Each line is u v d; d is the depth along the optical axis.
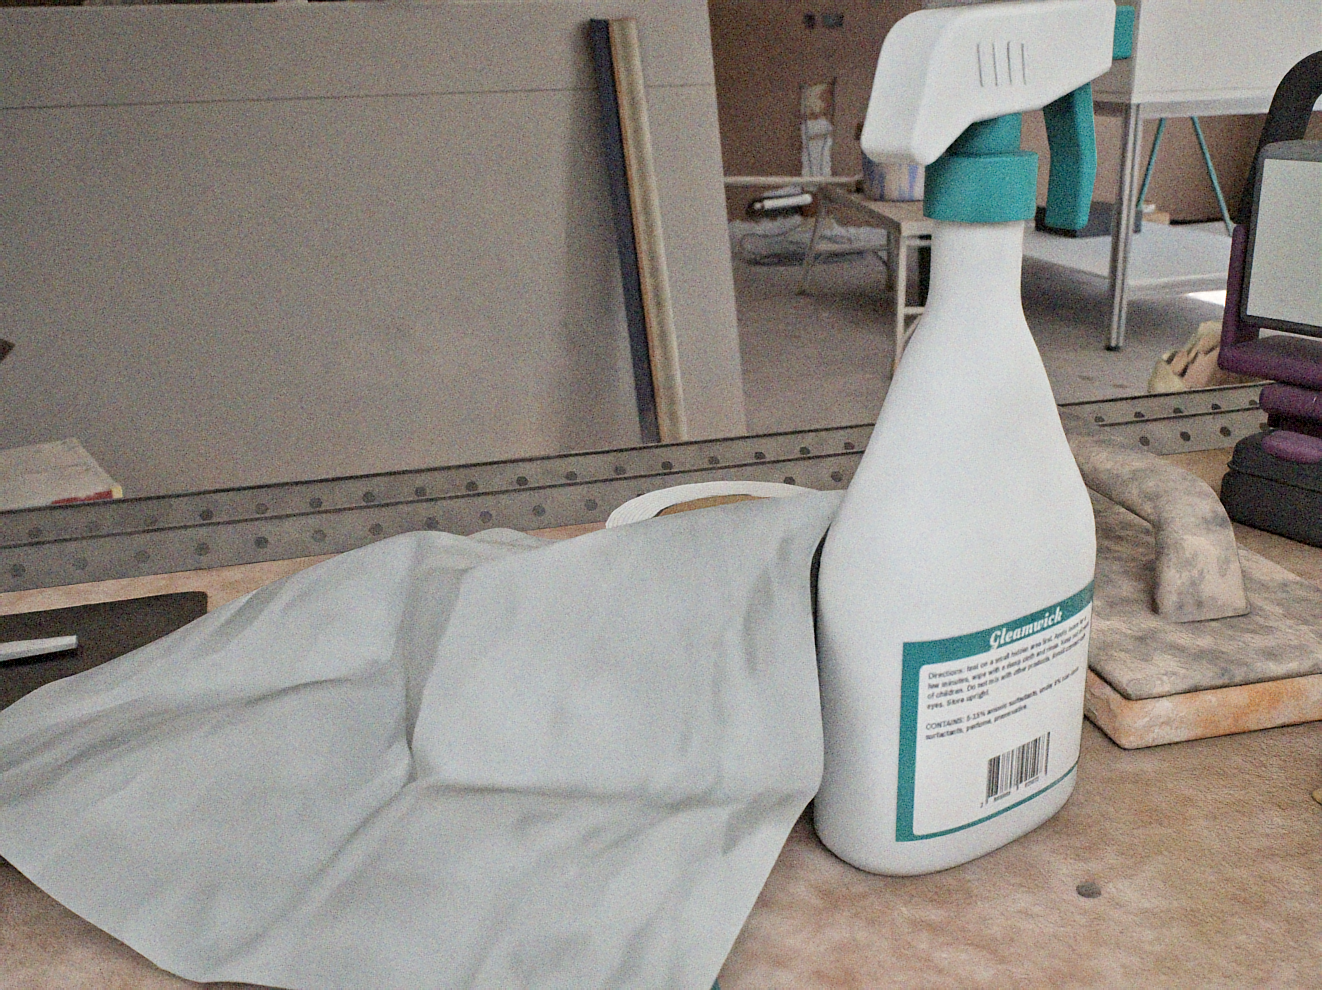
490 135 3.444
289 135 3.322
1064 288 5.729
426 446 3.428
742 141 6.550
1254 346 0.758
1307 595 0.581
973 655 0.418
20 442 3.191
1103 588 0.592
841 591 0.417
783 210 6.729
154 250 3.253
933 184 0.401
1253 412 0.890
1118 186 4.481
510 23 3.448
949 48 0.371
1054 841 0.460
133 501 0.764
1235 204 7.390
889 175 4.801
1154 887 0.435
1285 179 0.716
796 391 4.224
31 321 3.189
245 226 3.303
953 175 0.395
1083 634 0.454
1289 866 0.444
